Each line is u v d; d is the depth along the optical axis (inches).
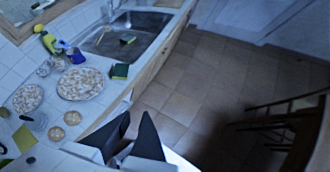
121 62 21.49
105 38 26.20
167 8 22.00
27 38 25.13
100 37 25.70
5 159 22.44
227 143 25.45
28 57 27.20
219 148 26.45
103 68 22.62
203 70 39.07
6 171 2.19
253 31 23.55
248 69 27.35
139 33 22.68
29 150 2.83
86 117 20.09
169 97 43.60
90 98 20.27
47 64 27.27
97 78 20.98
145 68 18.86
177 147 34.91
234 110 27.65
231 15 26.10
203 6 32.09
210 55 38.76
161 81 47.59
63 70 26.73
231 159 22.56
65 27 27.03
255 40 25.38
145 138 2.68
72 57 23.16
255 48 26.47
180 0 20.22
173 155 13.28
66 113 21.48
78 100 20.57
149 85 49.59
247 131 22.58
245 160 19.72
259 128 16.62
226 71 33.05
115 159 38.53
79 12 25.50
